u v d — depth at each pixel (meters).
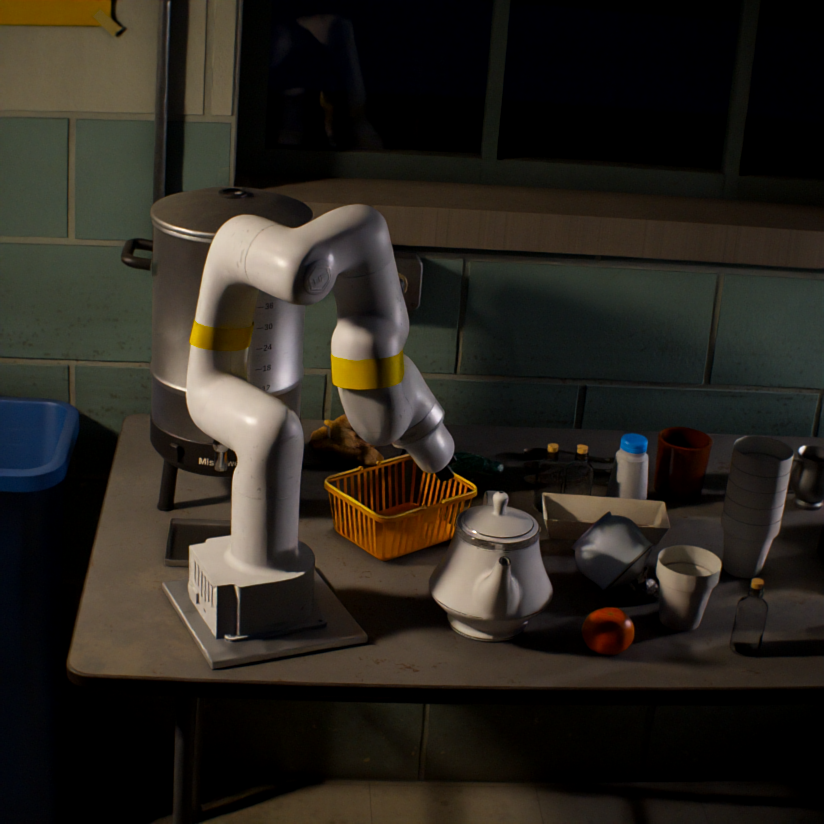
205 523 2.158
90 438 2.528
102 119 2.317
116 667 1.821
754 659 1.937
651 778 2.893
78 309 2.435
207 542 1.942
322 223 1.789
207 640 1.873
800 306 2.520
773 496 2.066
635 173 2.533
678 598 1.966
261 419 1.817
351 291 1.839
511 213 2.390
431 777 2.853
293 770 2.826
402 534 2.087
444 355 2.512
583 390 2.557
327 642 1.891
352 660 1.878
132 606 1.951
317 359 2.499
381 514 2.216
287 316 2.077
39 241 2.387
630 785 2.886
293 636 1.897
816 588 2.115
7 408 2.452
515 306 2.486
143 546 2.094
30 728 2.445
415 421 1.953
